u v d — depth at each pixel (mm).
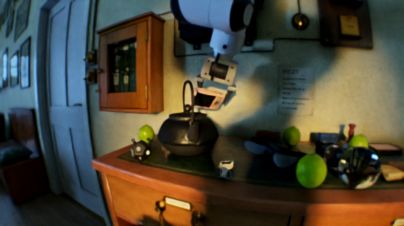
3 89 2074
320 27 450
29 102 1377
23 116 1431
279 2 491
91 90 880
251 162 370
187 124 378
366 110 439
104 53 678
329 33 433
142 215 350
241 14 286
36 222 951
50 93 1278
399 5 318
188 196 274
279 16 501
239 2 271
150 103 621
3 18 1915
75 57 1048
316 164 226
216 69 429
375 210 165
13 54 1531
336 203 193
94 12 786
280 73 533
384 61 386
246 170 331
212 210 280
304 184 236
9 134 2186
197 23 341
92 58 814
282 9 492
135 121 783
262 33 533
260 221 251
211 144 399
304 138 535
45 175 1413
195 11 307
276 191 249
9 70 1740
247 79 578
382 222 171
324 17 429
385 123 413
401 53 352
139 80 625
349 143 358
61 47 1098
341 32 409
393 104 392
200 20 323
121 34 629
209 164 366
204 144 378
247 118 598
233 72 440
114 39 646
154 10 663
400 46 349
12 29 1595
